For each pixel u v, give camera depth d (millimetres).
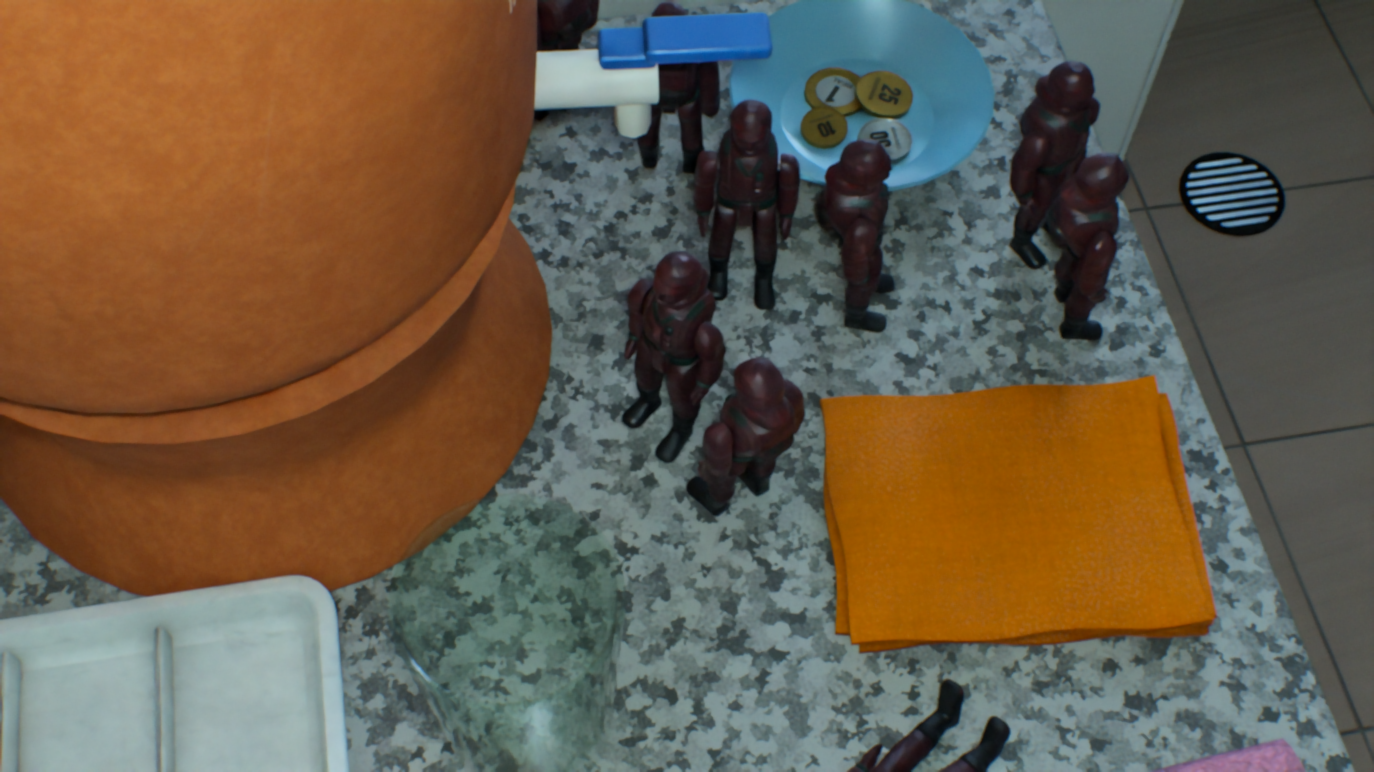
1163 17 886
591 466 604
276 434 502
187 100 353
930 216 668
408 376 526
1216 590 582
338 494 554
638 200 670
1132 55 908
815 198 672
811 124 683
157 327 412
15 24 325
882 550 576
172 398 445
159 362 427
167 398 445
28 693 551
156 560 559
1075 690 561
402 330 503
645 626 571
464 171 442
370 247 427
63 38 330
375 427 545
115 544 560
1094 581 569
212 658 559
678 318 551
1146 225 1776
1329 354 1691
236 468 526
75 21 328
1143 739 552
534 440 610
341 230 412
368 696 556
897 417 604
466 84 416
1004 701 559
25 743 542
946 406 607
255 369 443
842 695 559
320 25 360
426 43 390
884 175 570
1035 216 634
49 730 545
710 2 814
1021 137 691
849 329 638
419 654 564
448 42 397
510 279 611
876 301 645
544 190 672
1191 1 1953
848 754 548
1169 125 1851
